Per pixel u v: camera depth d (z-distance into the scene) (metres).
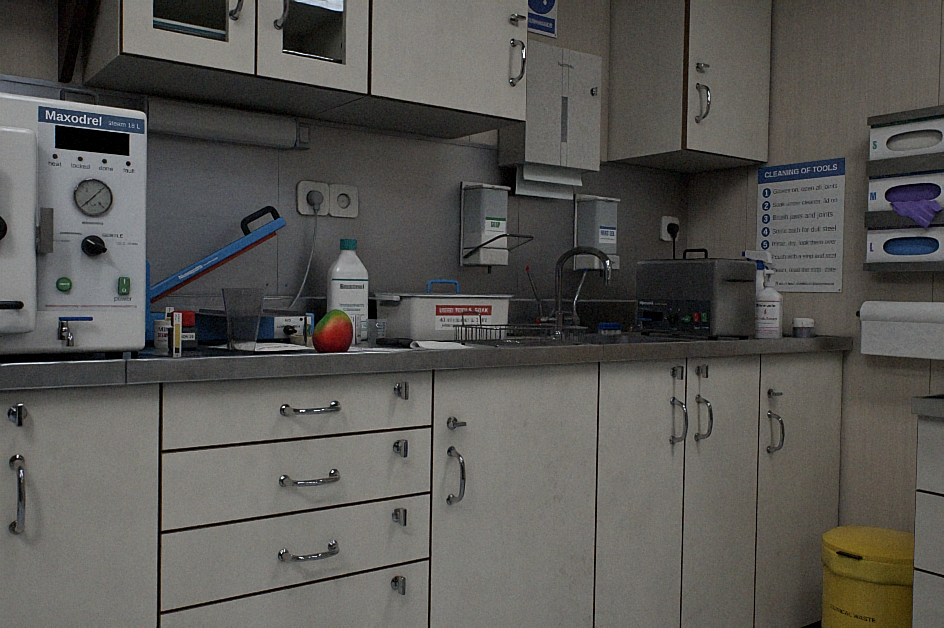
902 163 2.291
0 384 1.202
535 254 2.579
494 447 1.760
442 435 1.682
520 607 1.814
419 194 2.329
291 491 1.497
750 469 2.271
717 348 2.131
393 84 1.905
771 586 2.342
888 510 2.414
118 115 1.315
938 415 1.819
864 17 2.471
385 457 1.607
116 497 1.325
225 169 2.010
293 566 1.503
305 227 2.134
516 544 1.803
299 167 2.120
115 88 1.848
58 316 1.274
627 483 1.996
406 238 2.309
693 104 2.502
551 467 1.854
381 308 2.147
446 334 2.087
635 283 2.838
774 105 2.711
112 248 1.316
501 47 2.080
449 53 1.991
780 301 2.489
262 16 1.722
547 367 1.839
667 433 2.073
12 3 1.744
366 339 2.129
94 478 1.305
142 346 1.349
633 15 2.656
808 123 2.615
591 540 1.932
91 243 1.272
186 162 1.956
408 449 1.637
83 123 1.286
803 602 2.435
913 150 2.281
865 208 2.468
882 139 2.349
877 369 2.440
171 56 1.619
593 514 1.933
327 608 1.545
